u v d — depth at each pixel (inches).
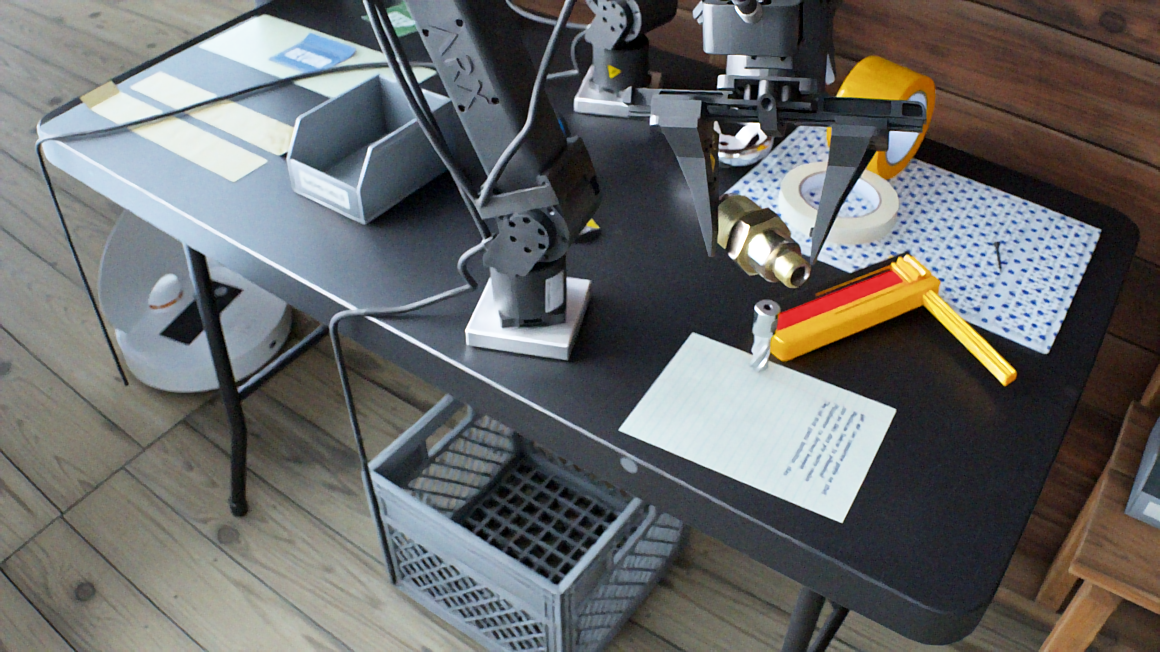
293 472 64.90
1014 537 26.34
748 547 27.70
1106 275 35.36
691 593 58.50
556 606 46.47
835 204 21.31
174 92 45.00
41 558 58.37
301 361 72.98
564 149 28.62
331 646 55.09
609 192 38.67
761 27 18.23
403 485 54.49
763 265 21.94
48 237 84.55
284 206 37.79
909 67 46.22
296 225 36.85
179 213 37.60
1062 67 41.57
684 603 57.96
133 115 43.40
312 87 45.09
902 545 26.21
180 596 57.07
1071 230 37.28
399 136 36.44
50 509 61.45
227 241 36.28
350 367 72.64
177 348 69.91
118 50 113.94
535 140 27.48
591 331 32.59
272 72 46.32
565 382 30.81
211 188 38.76
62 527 60.37
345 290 33.99
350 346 74.33
